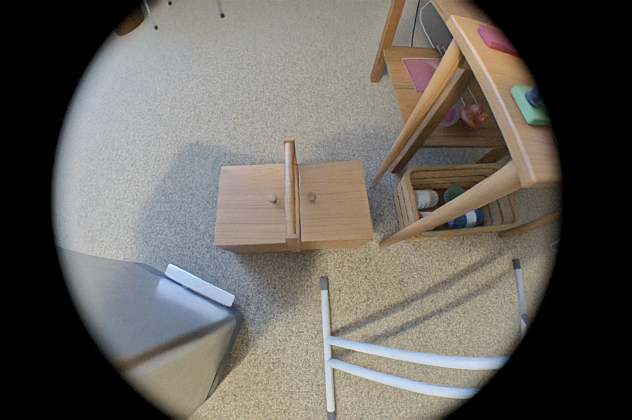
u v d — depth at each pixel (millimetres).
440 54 790
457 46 283
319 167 614
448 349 603
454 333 618
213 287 637
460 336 614
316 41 1046
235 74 972
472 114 625
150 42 1089
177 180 796
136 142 857
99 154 842
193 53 1034
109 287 368
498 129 671
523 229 608
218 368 542
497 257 692
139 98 941
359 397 566
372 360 600
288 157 510
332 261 697
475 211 682
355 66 983
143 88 962
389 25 701
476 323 624
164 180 796
